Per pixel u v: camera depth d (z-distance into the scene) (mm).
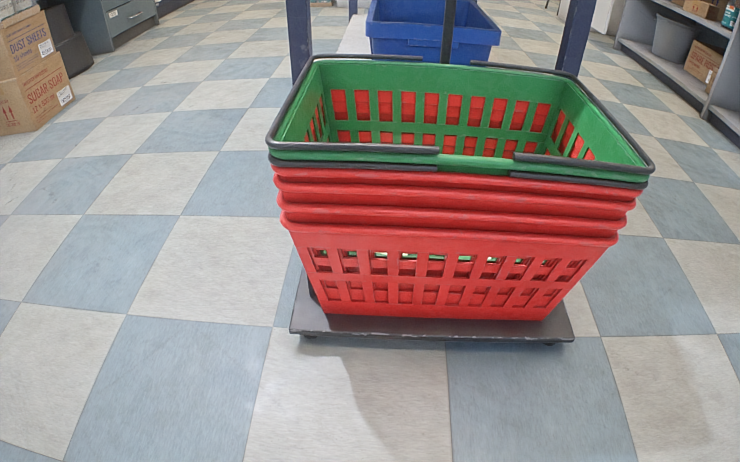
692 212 986
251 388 618
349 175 434
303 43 719
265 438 560
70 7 1832
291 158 422
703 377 620
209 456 534
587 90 567
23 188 1024
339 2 2582
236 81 1539
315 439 563
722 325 704
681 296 763
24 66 1187
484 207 473
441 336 644
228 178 1029
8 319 679
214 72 1634
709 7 1454
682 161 1200
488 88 648
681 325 707
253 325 705
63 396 576
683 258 848
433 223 494
